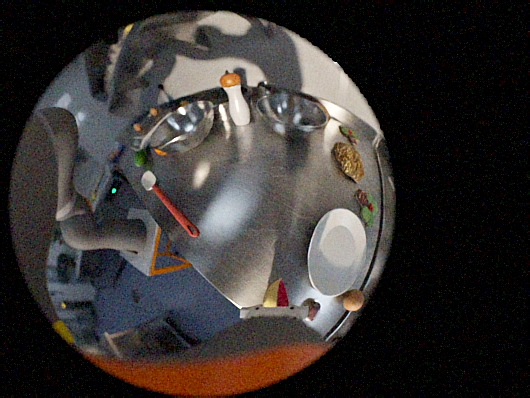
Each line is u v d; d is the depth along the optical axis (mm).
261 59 148
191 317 871
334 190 133
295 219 165
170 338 620
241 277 174
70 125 82
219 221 232
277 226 178
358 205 88
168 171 368
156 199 345
